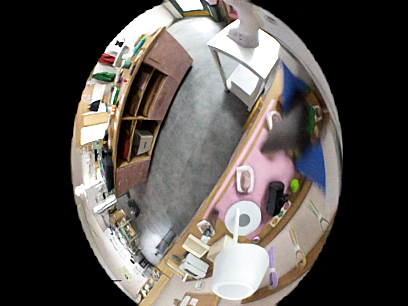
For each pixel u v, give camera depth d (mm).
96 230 1859
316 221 127
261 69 337
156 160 1707
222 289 133
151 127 1504
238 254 199
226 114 1243
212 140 1354
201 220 527
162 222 1993
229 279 136
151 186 1875
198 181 1512
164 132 1560
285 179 361
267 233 423
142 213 2265
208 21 897
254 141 387
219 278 151
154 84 941
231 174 437
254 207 411
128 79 531
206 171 1449
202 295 364
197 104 1329
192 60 1106
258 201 418
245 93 883
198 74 1241
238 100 1163
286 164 351
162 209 1891
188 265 513
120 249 2893
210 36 1020
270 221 410
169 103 1333
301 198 295
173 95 1302
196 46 1136
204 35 1038
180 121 1445
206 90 1258
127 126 1011
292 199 355
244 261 171
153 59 620
